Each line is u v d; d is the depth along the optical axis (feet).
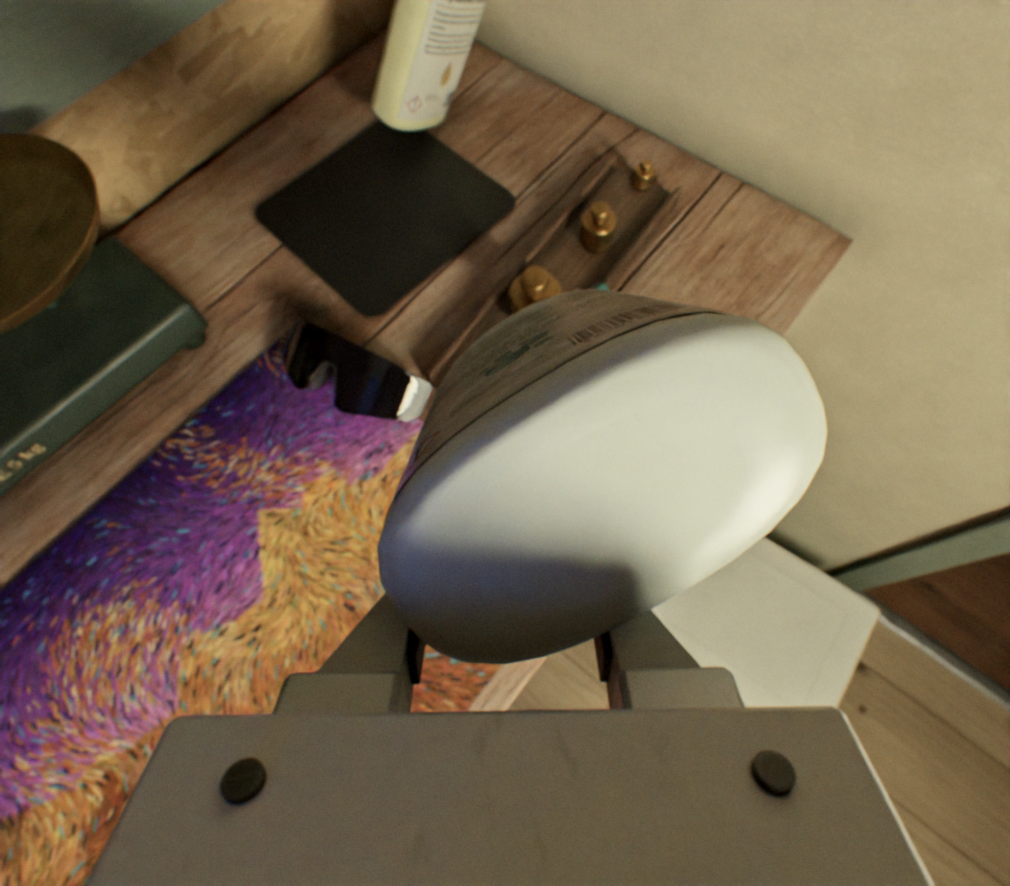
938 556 2.776
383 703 0.356
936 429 2.246
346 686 0.365
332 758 0.284
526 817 0.262
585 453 0.351
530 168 1.944
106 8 1.483
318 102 2.091
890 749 3.727
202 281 1.800
